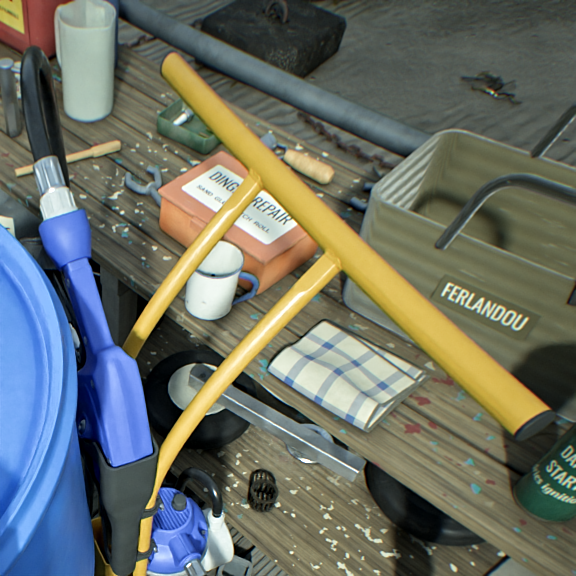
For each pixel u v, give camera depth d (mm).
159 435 1367
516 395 410
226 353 977
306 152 1234
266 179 559
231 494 1278
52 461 394
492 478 827
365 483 1284
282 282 1044
